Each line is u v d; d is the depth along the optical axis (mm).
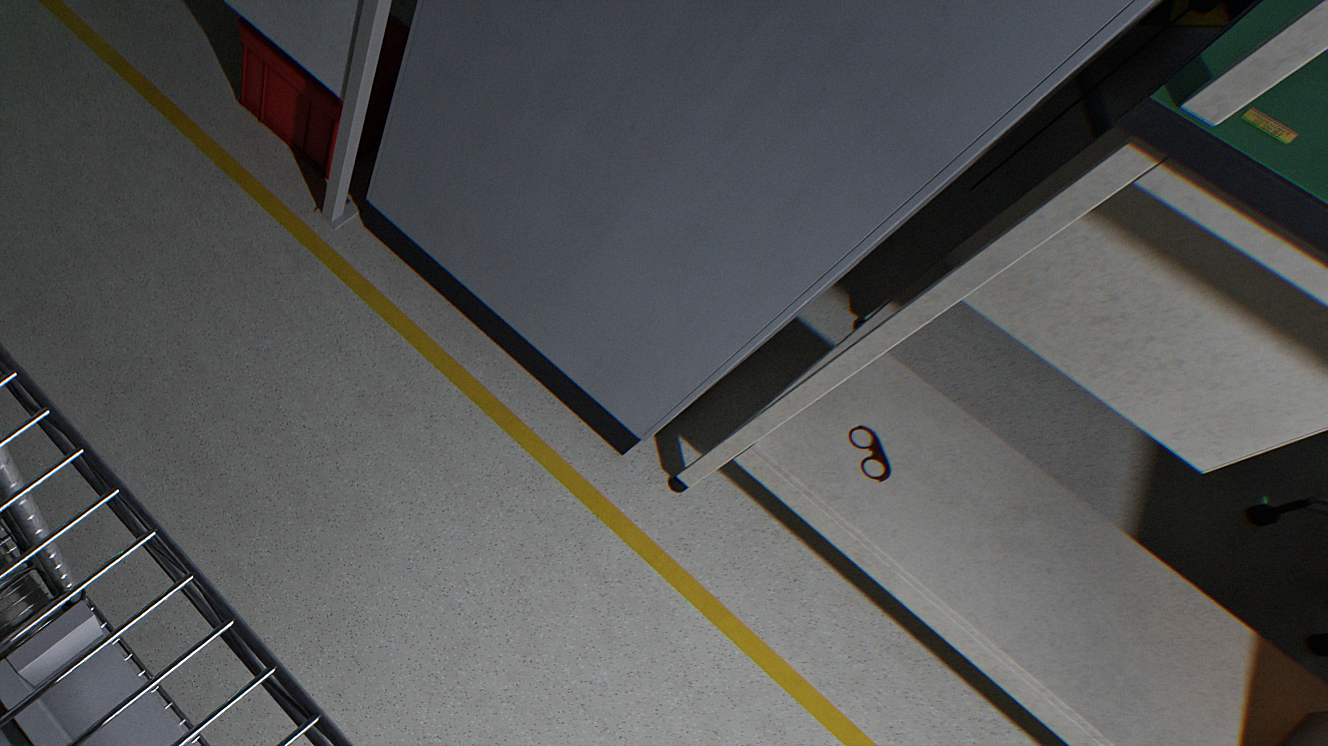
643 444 1400
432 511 1381
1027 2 667
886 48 759
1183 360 852
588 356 1301
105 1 1782
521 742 1257
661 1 887
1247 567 1285
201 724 228
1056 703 1058
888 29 749
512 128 1145
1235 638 1064
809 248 926
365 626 1326
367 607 1335
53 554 597
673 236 1051
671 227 1046
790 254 947
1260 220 655
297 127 1573
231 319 1517
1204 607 1078
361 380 1464
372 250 1549
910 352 1428
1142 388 893
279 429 1442
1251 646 1060
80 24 1764
